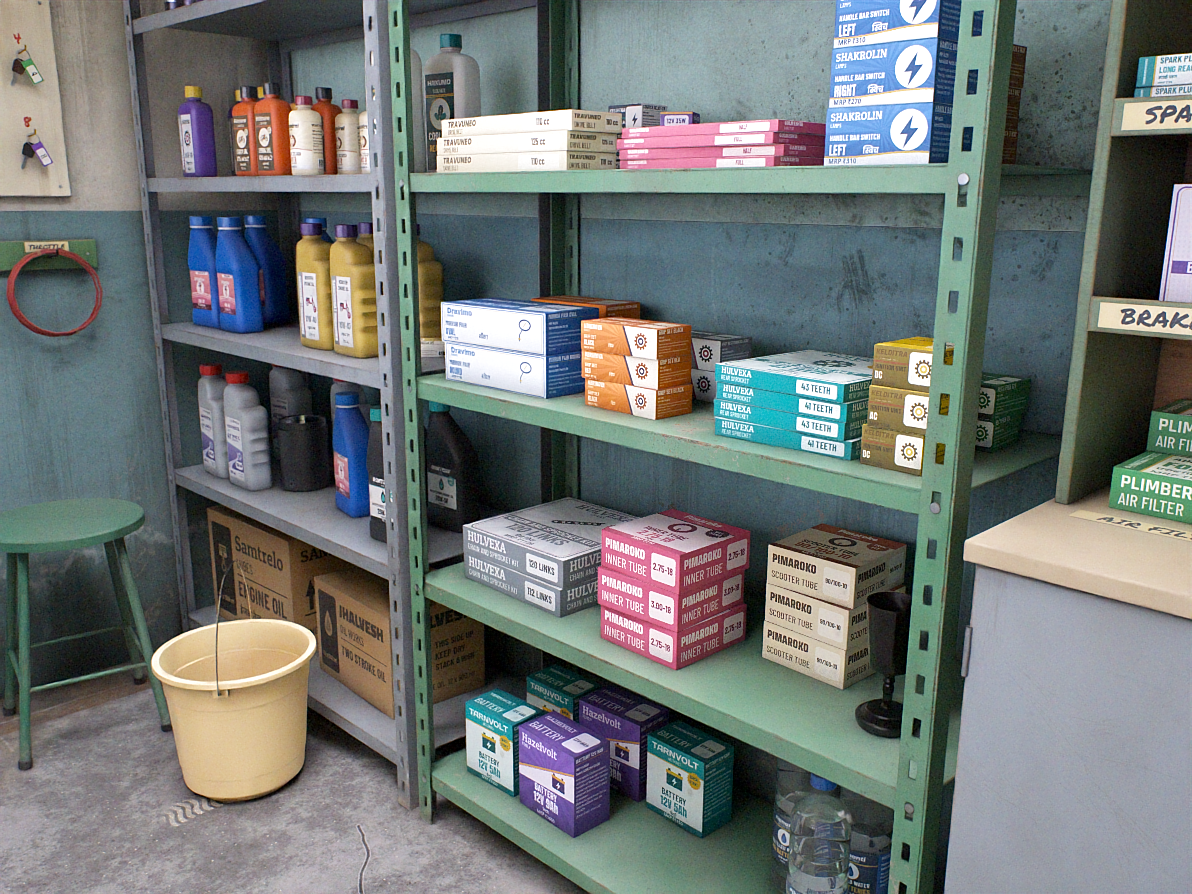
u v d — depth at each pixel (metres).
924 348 1.087
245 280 2.184
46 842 1.789
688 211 1.670
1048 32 1.239
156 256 2.326
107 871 1.714
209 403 2.327
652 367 1.370
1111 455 1.144
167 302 2.404
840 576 1.345
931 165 0.993
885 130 1.064
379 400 2.406
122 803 1.905
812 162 1.211
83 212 2.243
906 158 1.054
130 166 2.294
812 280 1.528
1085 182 1.227
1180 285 1.032
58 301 2.238
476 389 1.586
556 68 1.790
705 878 1.550
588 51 1.767
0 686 2.290
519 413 1.490
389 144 1.622
